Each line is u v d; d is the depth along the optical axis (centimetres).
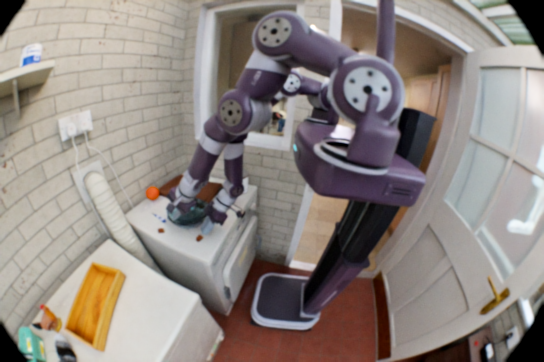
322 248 163.1
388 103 15.8
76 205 40.6
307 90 46.6
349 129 53.4
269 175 102.9
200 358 43.6
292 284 103.0
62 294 20.0
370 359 56.5
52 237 27.2
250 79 24.5
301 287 100.8
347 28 121.1
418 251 77.6
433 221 70.5
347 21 105.5
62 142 31.0
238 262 82.2
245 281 125.3
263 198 112.2
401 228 116.9
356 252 48.1
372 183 24.2
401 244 99.0
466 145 48.2
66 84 24.8
